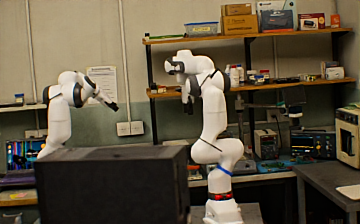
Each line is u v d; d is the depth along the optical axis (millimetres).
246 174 3504
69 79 3139
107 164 1781
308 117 4217
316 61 4182
